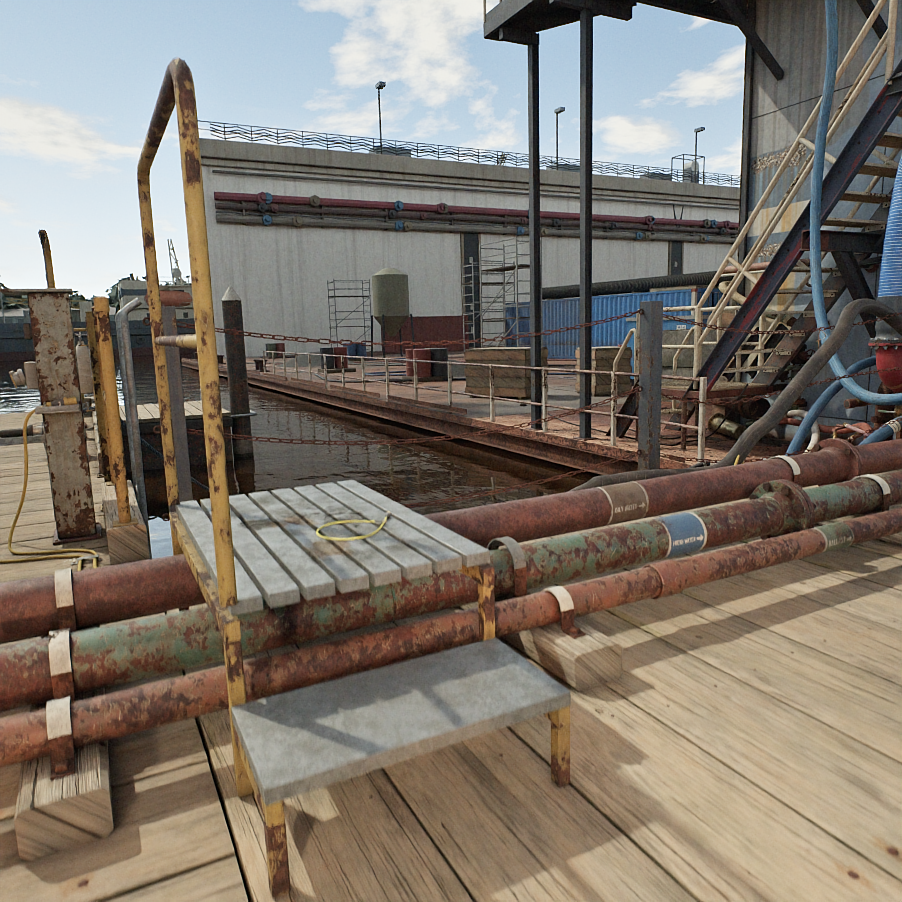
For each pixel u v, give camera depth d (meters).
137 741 1.602
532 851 1.230
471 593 2.018
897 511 2.613
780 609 2.223
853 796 1.347
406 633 1.702
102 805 1.284
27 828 1.231
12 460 5.460
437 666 1.491
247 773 1.254
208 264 1.241
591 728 1.599
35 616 1.878
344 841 1.266
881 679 1.776
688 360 14.026
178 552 2.177
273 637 1.762
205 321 1.244
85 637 1.603
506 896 1.134
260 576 1.493
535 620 1.856
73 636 1.603
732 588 2.409
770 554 2.265
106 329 2.774
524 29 10.276
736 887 1.139
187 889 1.168
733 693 1.730
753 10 9.278
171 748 1.571
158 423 11.214
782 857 1.199
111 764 1.518
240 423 12.193
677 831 1.268
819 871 1.166
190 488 2.843
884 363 6.177
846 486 2.828
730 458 4.023
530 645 1.920
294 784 1.127
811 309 8.504
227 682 1.363
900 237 5.933
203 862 1.228
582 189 9.573
